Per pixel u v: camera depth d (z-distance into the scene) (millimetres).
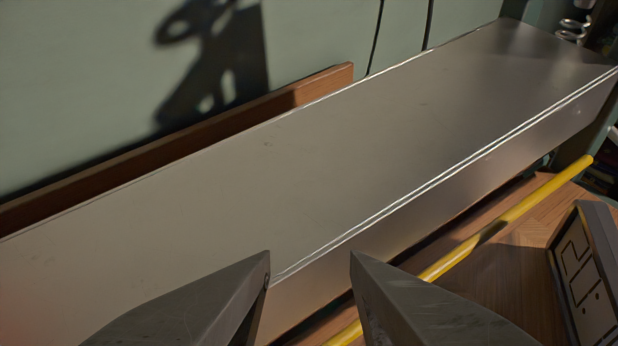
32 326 234
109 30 502
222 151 329
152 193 300
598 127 442
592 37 1248
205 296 97
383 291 101
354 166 313
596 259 328
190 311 89
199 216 285
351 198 292
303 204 289
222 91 646
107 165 569
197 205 291
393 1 748
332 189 298
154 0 512
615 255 325
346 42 739
